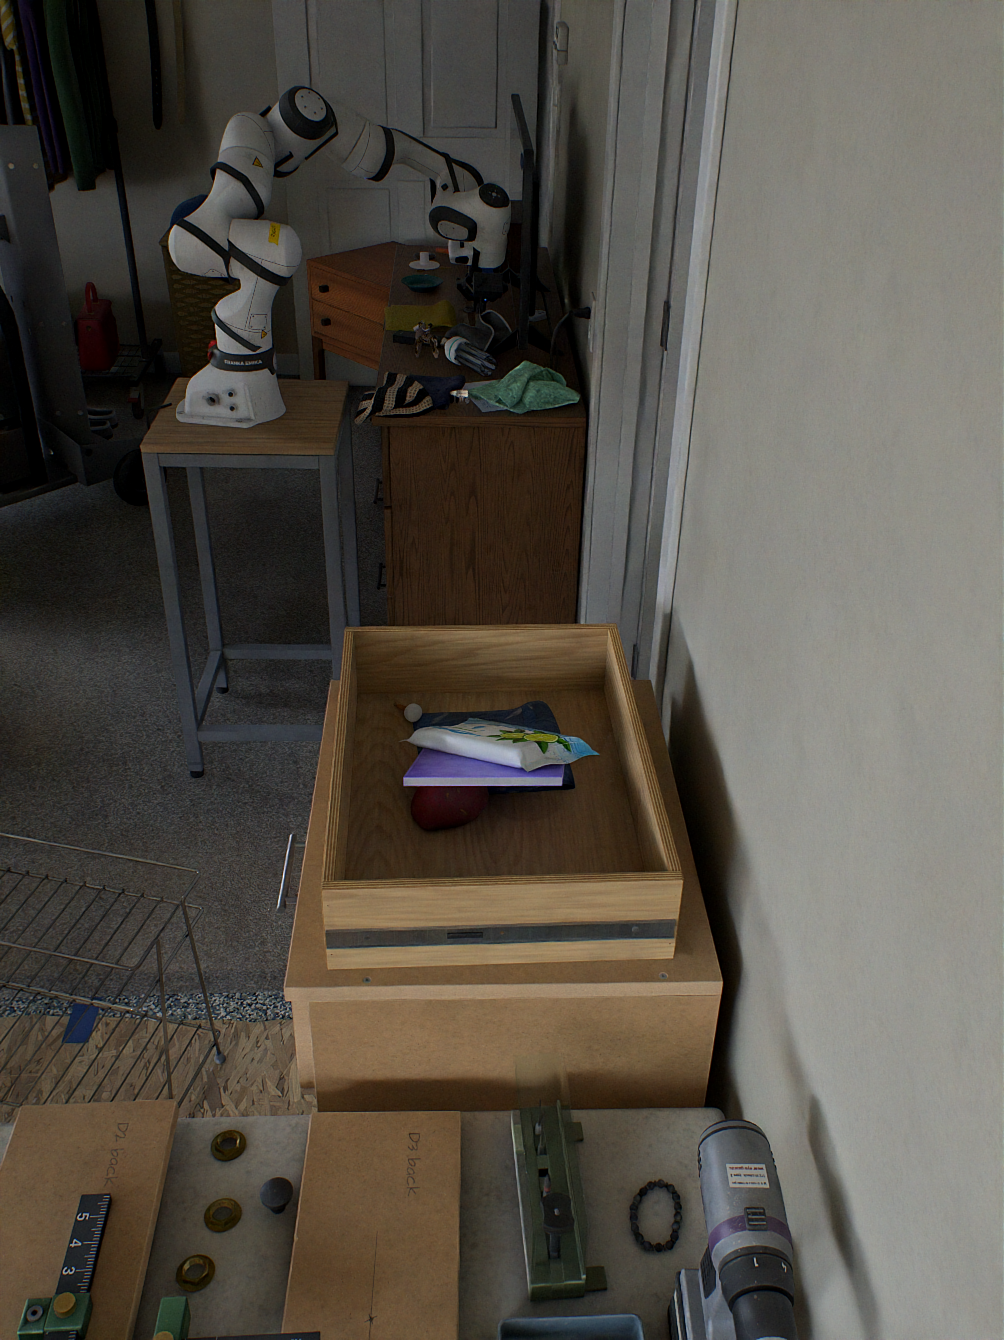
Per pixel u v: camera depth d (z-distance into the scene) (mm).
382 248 4639
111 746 3057
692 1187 1242
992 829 710
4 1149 1261
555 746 1403
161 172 4820
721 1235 946
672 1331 1105
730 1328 1034
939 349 787
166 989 2410
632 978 1281
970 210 742
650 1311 1137
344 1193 1206
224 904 2610
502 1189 1235
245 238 2440
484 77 4549
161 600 3653
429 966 1288
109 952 2491
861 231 939
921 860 818
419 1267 1146
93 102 4398
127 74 4637
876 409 904
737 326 1348
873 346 911
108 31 4561
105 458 4043
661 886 1249
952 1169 772
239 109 4713
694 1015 1305
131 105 4693
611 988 1279
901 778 853
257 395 2596
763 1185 967
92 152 4410
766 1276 913
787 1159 1153
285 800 2899
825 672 1027
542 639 1653
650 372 2595
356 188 4721
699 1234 1201
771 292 1203
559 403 2779
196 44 4593
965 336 748
